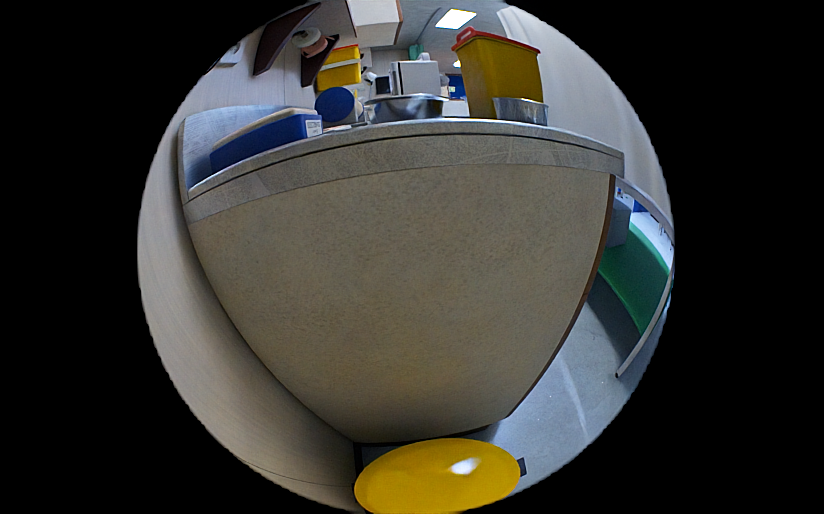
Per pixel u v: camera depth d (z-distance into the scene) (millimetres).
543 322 270
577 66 424
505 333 266
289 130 161
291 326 224
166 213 115
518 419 569
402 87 597
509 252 204
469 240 194
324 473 256
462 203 177
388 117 172
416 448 274
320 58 471
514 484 143
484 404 400
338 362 261
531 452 412
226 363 185
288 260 186
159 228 102
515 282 224
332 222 174
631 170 431
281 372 273
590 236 208
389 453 272
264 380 256
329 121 495
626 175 485
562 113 758
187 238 158
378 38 872
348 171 156
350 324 228
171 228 127
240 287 194
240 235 168
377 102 166
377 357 260
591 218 196
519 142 155
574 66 449
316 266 191
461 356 278
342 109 484
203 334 159
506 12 531
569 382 624
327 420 383
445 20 1461
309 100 612
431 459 245
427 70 567
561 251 212
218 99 165
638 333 610
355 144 148
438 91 609
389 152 153
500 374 327
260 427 184
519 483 272
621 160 160
